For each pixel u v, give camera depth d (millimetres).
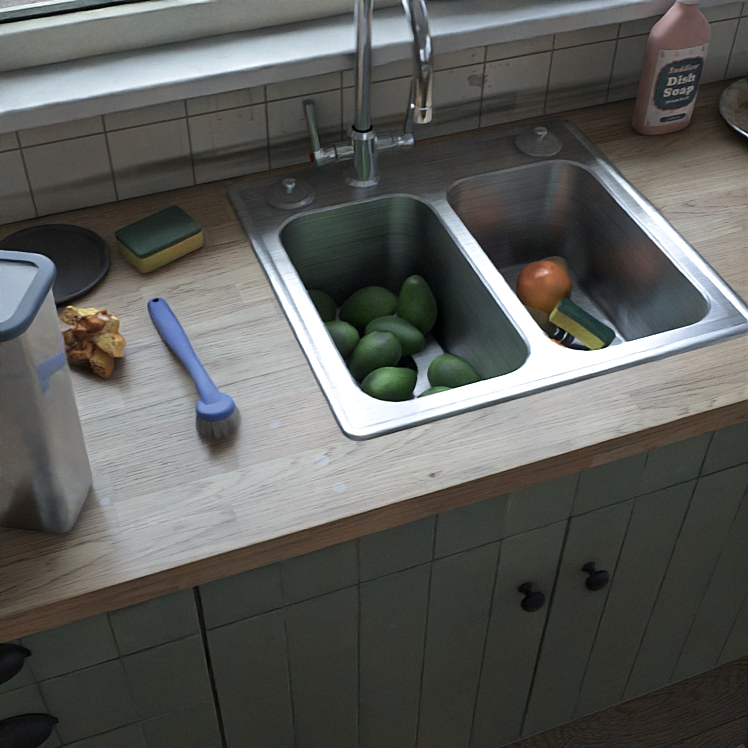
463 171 1517
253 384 1213
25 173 1383
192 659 1225
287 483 1111
